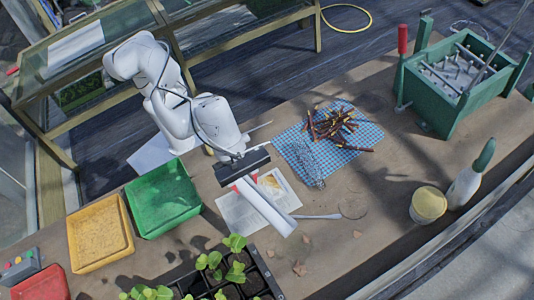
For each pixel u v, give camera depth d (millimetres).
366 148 1085
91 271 988
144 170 1382
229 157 733
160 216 1072
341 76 1319
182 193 1111
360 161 1076
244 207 1048
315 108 1222
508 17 2698
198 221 1045
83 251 1035
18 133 2826
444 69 1164
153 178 1155
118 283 957
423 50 1121
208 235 1011
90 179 2331
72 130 2687
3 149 2736
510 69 1007
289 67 2674
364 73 1310
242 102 2524
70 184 2337
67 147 2577
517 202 1694
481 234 1640
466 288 1497
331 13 3052
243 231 1000
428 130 1094
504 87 1087
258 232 992
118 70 797
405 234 908
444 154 1035
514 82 1048
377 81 1273
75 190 2295
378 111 1185
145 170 1381
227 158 734
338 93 1267
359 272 871
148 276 959
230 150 726
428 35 1163
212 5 1983
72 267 957
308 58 2705
